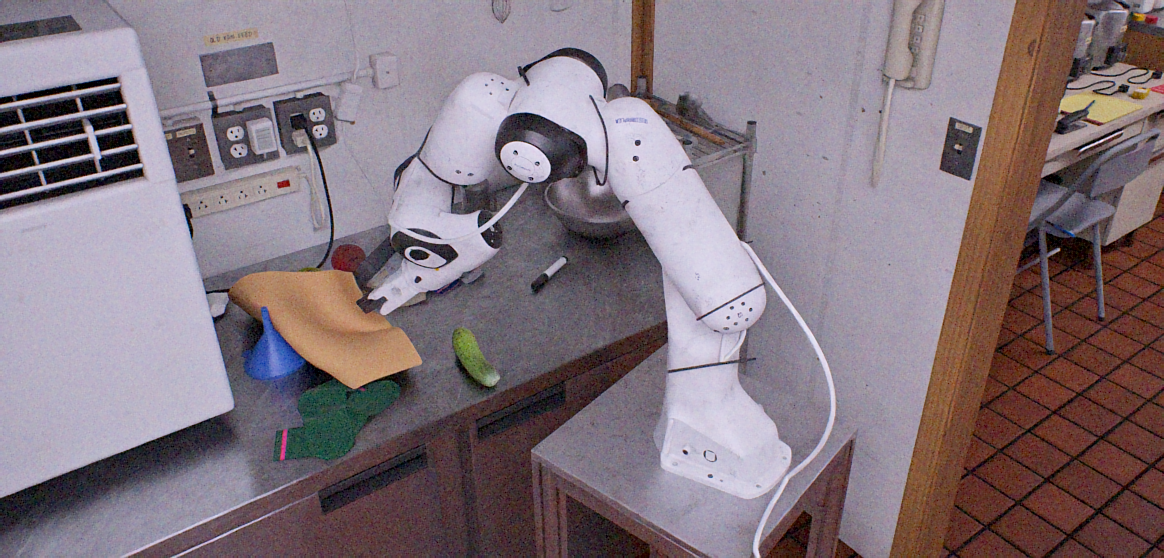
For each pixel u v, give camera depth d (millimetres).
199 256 1967
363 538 1575
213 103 1833
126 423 1401
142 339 1362
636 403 1546
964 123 1732
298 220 2074
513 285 1940
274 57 1884
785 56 2064
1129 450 2719
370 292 1666
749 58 2161
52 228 1223
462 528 1802
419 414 1568
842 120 1983
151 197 1285
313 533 1502
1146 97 3312
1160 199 4206
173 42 1760
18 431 1306
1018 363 3102
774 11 2051
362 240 2119
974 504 2529
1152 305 3417
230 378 1659
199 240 1952
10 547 1311
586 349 1733
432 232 1423
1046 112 1673
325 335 1647
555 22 2278
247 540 1426
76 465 1380
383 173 2157
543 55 2297
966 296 1838
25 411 1300
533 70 1195
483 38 2172
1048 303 3093
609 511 1373
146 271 1324
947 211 1829
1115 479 2613
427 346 1745
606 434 1477
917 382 2032
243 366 1691
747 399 1401
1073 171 3562
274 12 1853
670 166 1157
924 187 1858
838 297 2156
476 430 1635
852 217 2043
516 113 1118
